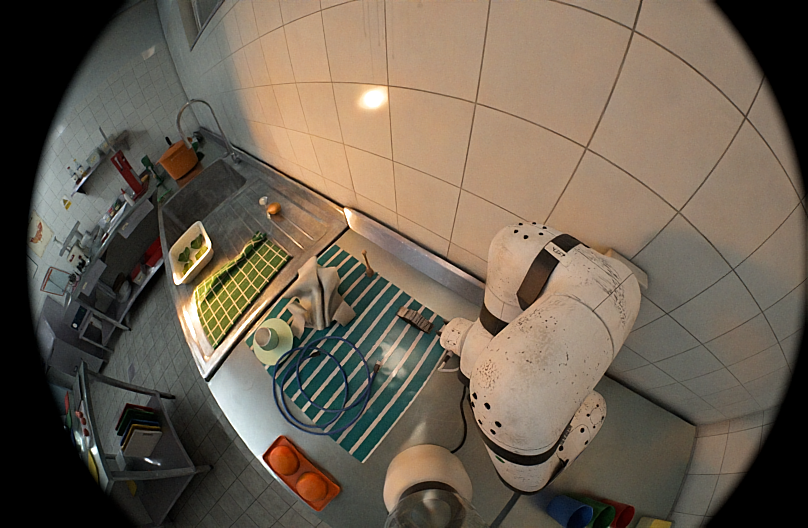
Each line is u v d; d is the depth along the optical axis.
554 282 0.157
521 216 0.330
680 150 0.113
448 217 0.438
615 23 0.077
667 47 0.057
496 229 0.383
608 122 0.158
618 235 0.234
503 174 0.297
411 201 0.471
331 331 0.519
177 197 0.913
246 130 0.751
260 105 0.530
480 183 0.334
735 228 0.087
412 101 0.289
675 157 0.122
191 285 0.565
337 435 0.380
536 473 0.106
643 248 0.215
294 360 0.470
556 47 0.135
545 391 0.092
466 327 0.408
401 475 0.257
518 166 0.273
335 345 0.499
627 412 0.364
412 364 0.482
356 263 0.631
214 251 0.653
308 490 0.269
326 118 0.421
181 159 0.932
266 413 0.386
